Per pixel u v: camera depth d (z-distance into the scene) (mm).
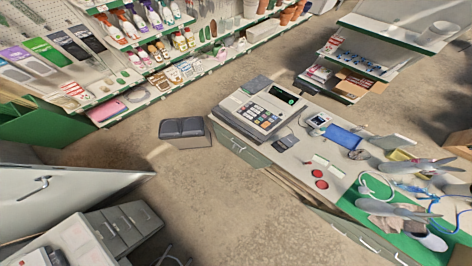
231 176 1599
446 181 783
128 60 1703
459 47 2548
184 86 2160
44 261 701
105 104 1802
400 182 783
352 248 1312
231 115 859
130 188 1472
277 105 811
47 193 774
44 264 694
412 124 1873
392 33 1296
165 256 1170
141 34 1411
